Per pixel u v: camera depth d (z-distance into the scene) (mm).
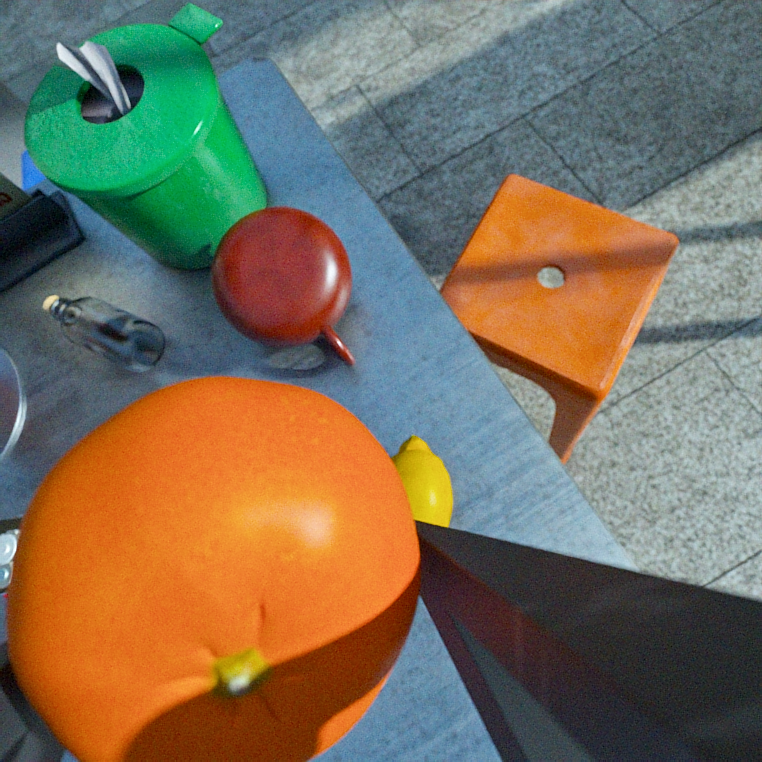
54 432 379
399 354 358
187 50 311
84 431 376
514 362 582
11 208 400
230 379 62
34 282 422
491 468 326
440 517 283
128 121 296
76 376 390
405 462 294
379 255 383
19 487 370
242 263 302
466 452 331
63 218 427
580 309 577
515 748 56
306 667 51
